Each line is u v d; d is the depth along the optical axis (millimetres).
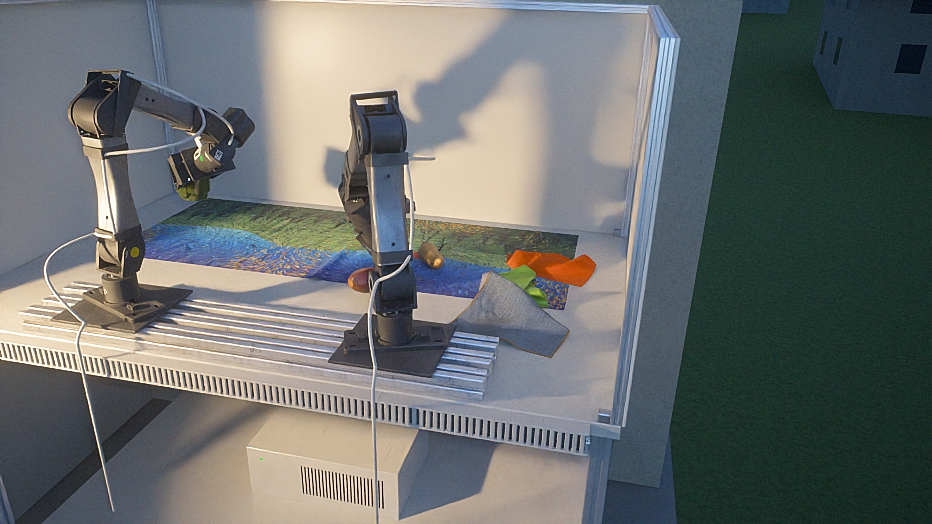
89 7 1811
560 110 1877
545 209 1994
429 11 1859
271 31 1983
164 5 2029
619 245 1893
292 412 2044
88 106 1245
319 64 1987
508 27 1827
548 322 1450
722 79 1814
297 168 2130
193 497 1932
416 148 2015
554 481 2022
